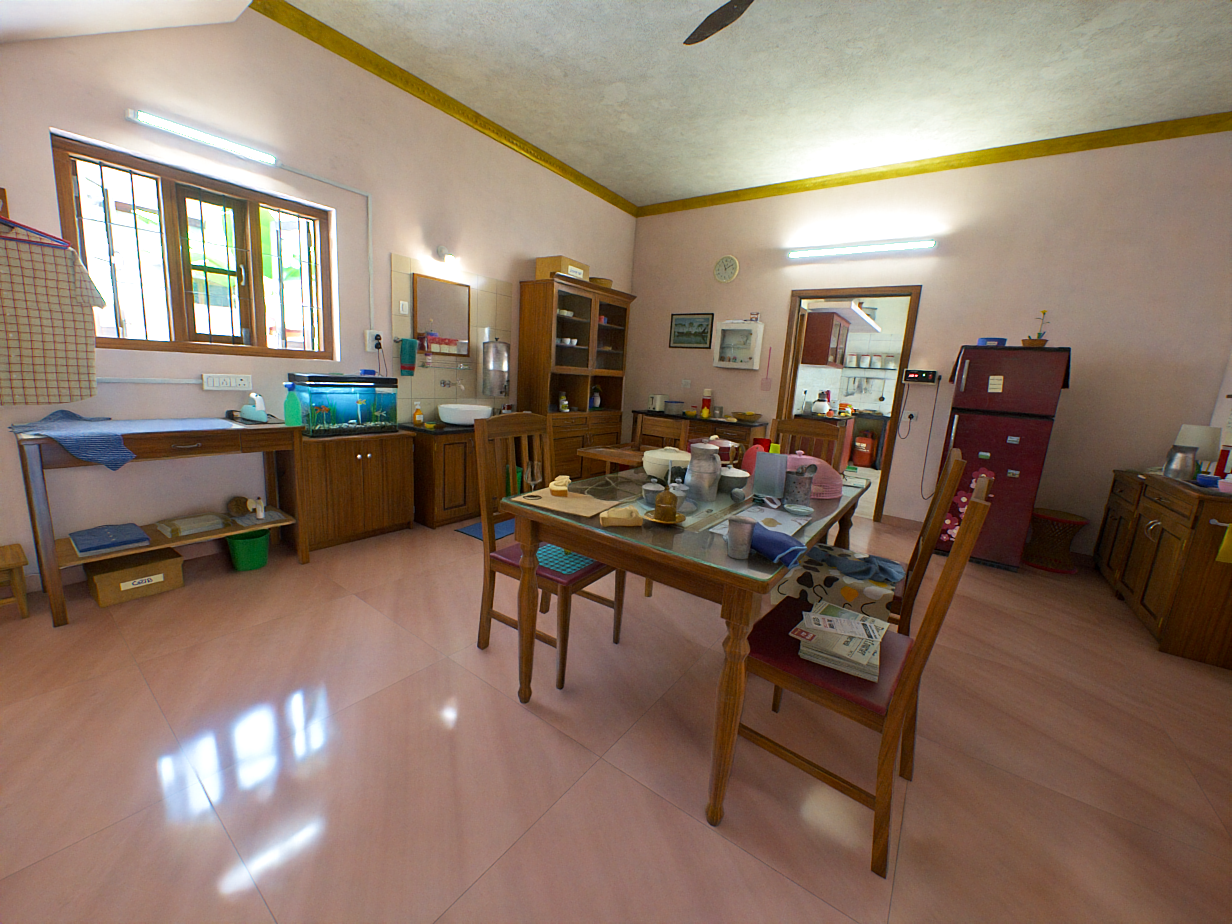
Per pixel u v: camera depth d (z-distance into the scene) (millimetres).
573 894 1072
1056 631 2468
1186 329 3094
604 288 4483
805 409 5883
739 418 4692
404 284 3384
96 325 2327
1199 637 2230
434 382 3708
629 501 1613
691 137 3727
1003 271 3622
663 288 5370
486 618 1954
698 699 1770
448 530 3377
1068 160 3336
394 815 1231
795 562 1152
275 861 1092
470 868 1113
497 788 1335
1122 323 3271
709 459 1663
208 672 1720
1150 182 3113
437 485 3312
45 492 1829
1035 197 3464
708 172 4343
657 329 5475
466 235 3732
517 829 1218
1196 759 1597
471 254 3797
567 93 3240
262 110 2572
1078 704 1869
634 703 1726
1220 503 2146
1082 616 2662
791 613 1547
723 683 1181
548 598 2308
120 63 2120
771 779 1428
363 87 2961
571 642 2089
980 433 3297
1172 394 3166
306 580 2483
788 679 1268
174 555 2303
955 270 3798
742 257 4804
